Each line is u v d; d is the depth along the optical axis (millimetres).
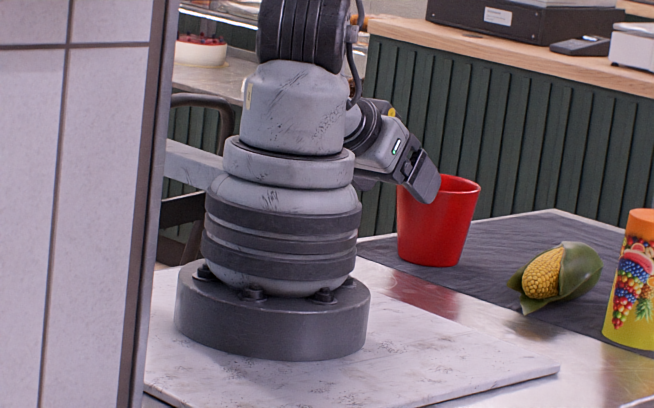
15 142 1112
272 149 1404
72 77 1136
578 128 4078
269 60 1408
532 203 4187
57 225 1158
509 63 4190
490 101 4258
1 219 1120
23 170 1123
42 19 1104
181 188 5098
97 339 1214
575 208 4099
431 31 4381
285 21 1386
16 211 1128
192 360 1376
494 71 4240
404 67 4446
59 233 1161
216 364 1373
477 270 1823
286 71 1397
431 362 1449
